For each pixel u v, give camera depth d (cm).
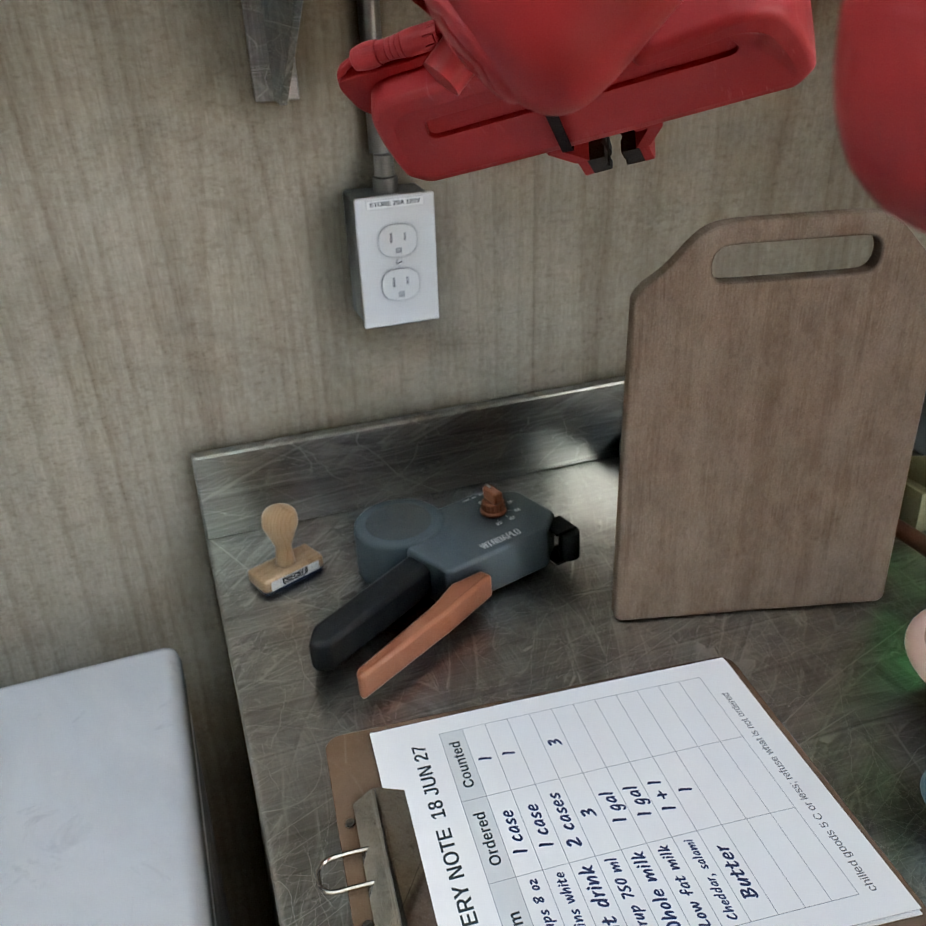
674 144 92.7
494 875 58.0
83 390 83.7
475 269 91.2
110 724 78.0
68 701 80.6
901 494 76.0
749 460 73.1
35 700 80.9
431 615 75.1
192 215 80.5
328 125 81.0
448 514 86.2
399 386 93.9
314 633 73.7
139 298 81.9
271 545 91.0
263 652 77.3
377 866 58.2
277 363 88.5
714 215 97.6
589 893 56.8
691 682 72.1
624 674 73.7
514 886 57.3
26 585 89.8
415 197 80.8
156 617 95.9
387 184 81.4
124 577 92.8
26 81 72.7
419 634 73.5
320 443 91.6
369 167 83.7
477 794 63.3
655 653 75.7
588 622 79.3
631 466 72.2
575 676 73.6
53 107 74.0
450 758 66.1
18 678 93.7
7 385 81.5
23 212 76.3
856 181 101.7
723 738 67.2
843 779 64.5
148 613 95.4
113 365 83.6
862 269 67.4
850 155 17.4
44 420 83.8
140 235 79.8
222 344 86.0
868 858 58.7
